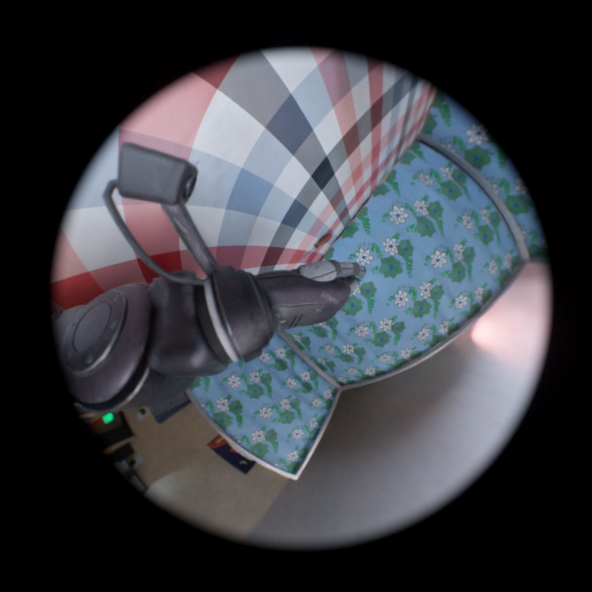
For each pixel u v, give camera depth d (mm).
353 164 100
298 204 143
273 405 404
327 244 387
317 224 233
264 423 311
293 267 337
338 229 340
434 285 230
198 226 65
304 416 421
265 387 472
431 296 251
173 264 65
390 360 416
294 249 259
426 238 196
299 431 333
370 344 472
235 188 63
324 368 713
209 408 227
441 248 165
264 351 634
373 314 435
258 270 218
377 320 430
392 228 270
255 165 52
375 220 296
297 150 53
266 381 509
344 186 155
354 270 101
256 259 188
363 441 407
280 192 103
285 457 182
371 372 502
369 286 394
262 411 362
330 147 58
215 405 258
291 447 237
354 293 460
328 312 94
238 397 359
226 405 285
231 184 56
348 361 573
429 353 260
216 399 282
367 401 901
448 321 204
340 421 864
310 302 74
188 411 383
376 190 227
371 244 343
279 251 222
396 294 348
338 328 534
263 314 51
